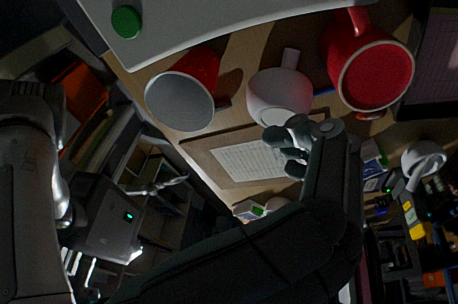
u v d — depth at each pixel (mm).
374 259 691
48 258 87
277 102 214
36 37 665
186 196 2122
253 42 221
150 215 1874
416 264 864
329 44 171
